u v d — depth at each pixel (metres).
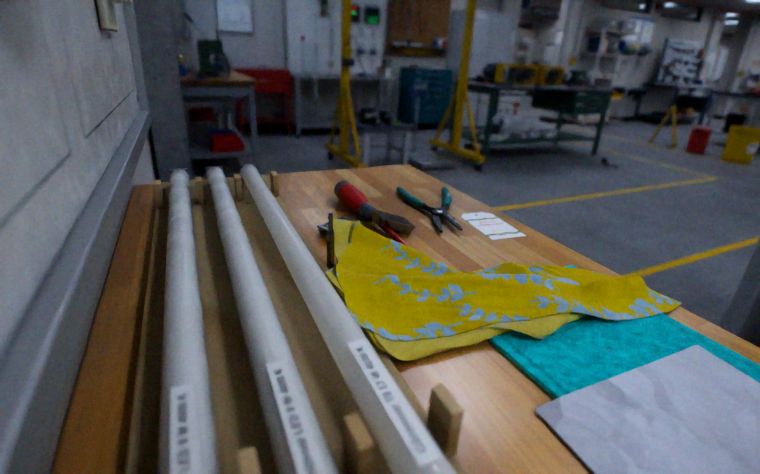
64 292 0.151
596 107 5.073
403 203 0.613
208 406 0.210
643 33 8.379
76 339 0.149
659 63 8.554
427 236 0.505
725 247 2.734
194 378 0.221
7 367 0.114
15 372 0.113
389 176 0.745
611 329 0.336
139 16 0.875
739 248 2.730
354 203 0.550
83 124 0.250
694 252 2.636
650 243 2.740
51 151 0.186
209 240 0.438
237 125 5.583
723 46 15.159
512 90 4.402
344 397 0.247
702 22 9.062
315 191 0.646
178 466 0.171
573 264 0.452
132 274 0.388
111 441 0.223
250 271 0.328
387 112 4.061
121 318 0.325
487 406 0.260
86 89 0.269
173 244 0.368
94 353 0.286
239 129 5.614
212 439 0.192
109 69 0.366
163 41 0.910
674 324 0.346
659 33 8.590
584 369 0.290
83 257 0.177
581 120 8.060
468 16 4.097
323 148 4.954
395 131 4.023
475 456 0.226
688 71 8.968
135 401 0.235
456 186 3.750
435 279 0.386
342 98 3.844
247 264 0.338
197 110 5.038
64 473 0.204
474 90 4.623
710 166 5.120
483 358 0.303
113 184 0.269
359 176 0.736
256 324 0.266
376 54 6.055
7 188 0.136
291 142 5.194
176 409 0.198
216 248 0.422
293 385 0.217
